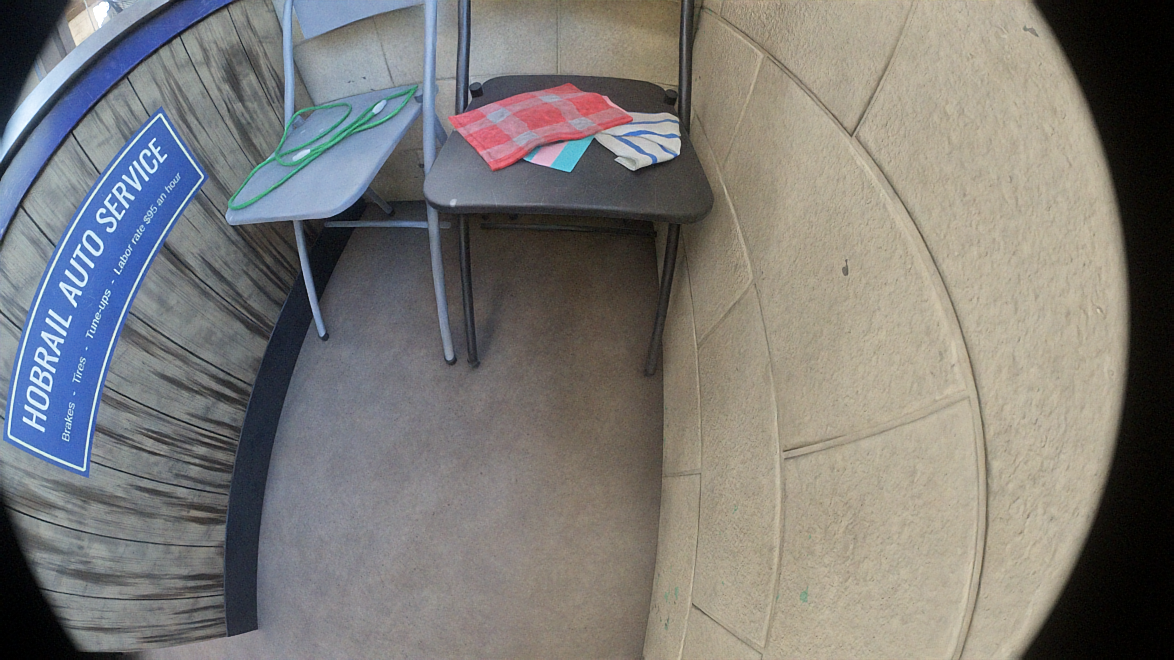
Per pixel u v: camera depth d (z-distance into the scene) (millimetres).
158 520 228
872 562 103
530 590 506
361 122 434
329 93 615
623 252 872
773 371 292
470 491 603
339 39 483
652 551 537
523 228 651
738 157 373
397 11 450
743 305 368
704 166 503
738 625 212
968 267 75
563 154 369
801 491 205
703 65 454
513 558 539
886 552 95
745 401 338
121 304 218
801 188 242
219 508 404
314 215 352
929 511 76
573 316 784
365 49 522
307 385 703
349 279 853
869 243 160
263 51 385
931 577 53
